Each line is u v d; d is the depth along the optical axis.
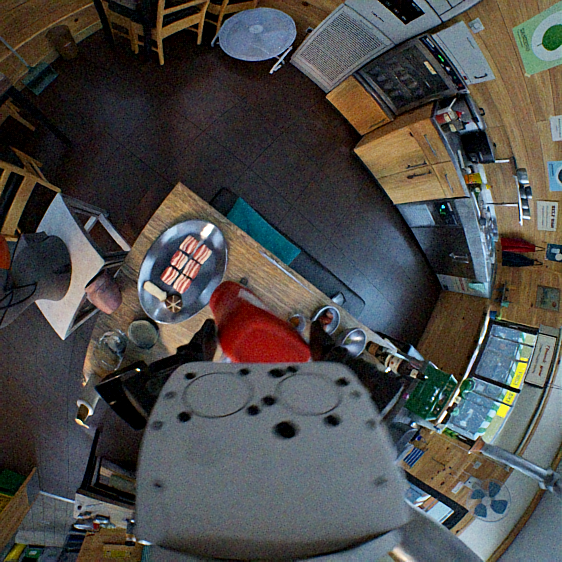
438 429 0.719
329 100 1.321
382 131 1.222
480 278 1.608
